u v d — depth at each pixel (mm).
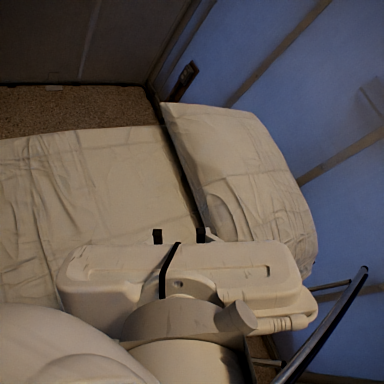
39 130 1363
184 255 208
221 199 646
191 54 1514
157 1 1310
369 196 893
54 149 589
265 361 443
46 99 1472
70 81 1613
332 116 946
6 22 1048
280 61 1066
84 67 1560
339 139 945
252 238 625
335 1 809
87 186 596
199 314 126
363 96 828
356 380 1035
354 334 1022
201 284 165
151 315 127
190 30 1467
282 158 846
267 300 162
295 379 363
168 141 797
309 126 1040
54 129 1418
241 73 1257
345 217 991
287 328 152
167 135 805
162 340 110
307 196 1121
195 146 694
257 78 1187
